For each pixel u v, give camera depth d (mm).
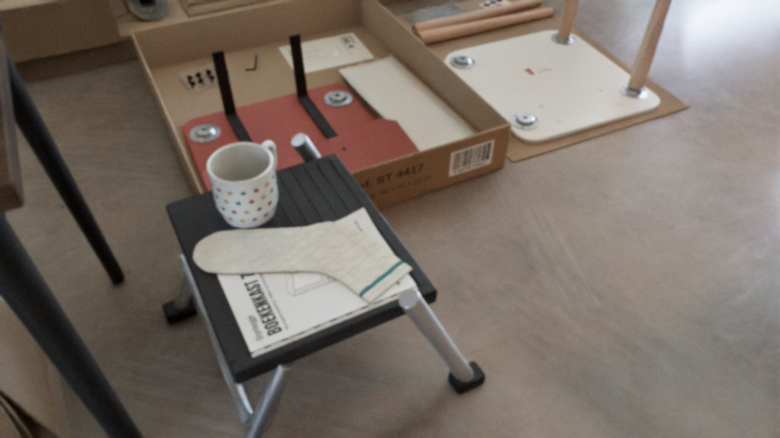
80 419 872
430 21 1677
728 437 869
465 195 1227
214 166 807
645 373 941
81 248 1108
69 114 1404
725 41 1703
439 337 776
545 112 1412
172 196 1211
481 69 1544
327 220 838
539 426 876
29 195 1206
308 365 942
